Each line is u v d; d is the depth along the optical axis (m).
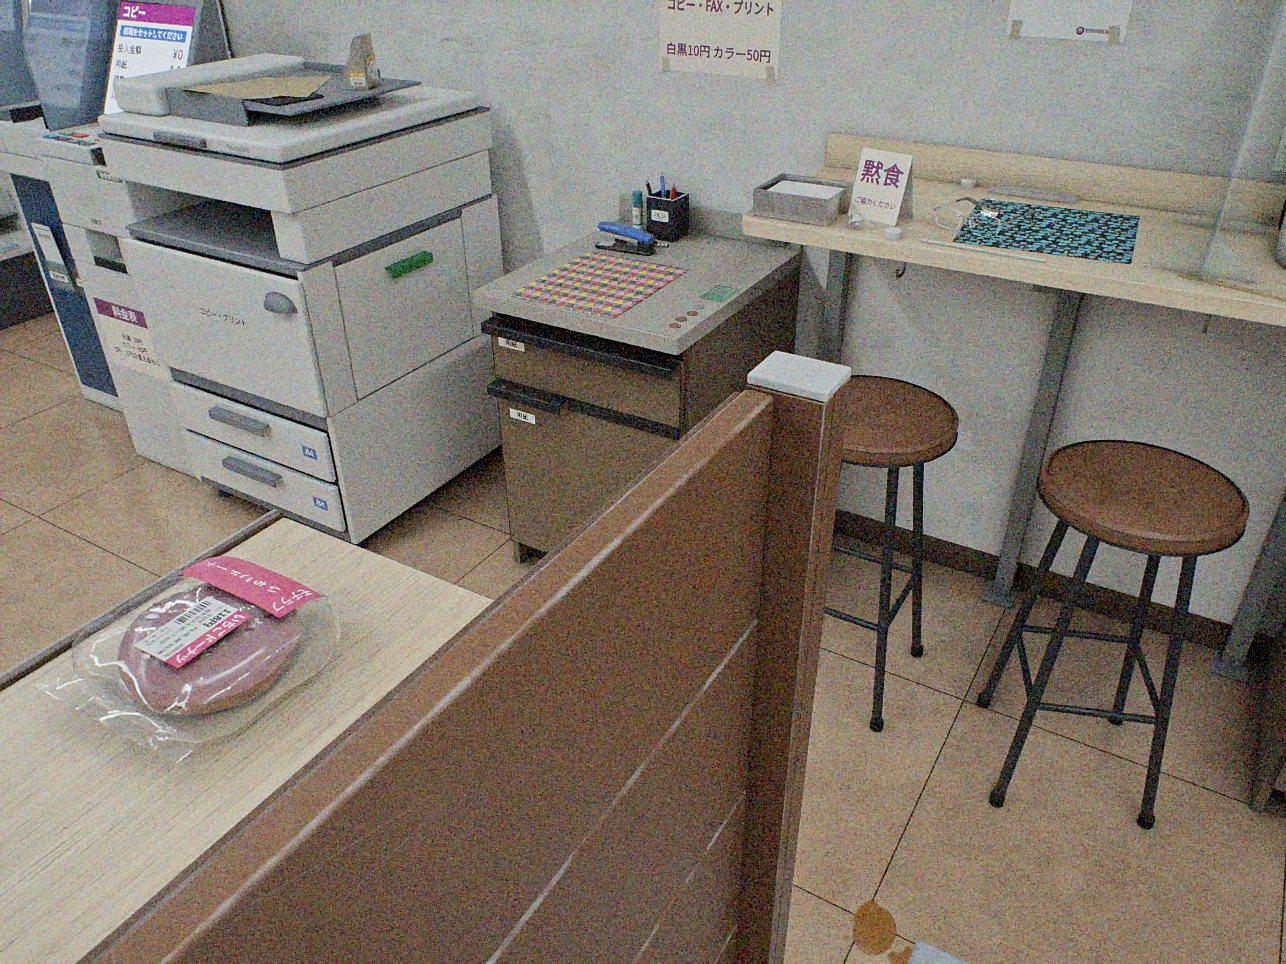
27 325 3.906
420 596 0.524
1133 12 1.756
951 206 1.894
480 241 2.610
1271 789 1.798
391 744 0.206
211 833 0.395
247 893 0.178
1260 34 1.676
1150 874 1.724
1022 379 2.168
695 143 2.320
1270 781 1.792
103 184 2.453
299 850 0.187
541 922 0.292
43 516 2.733
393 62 2.681
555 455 2.238
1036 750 1.969
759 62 2.150
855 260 2.245
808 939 1.627
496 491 2.817
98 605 2.395
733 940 0.501
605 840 0.318
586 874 0.312
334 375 2.290
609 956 0.350
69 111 2.616
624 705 0.301
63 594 2.434
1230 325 1.903
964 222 1.808
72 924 0.361
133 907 0.367
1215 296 1.491
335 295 2.228
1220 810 1.839
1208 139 1.784
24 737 0.442
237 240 2.291
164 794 0.413
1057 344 2.046
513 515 2.412
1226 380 1.952
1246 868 1.732
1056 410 2.159
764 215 1.847
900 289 2.220
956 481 2.367
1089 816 1.831
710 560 0.331
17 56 2.884
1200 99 1.763
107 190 2.456
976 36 1.905
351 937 0.210
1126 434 2.104
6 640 2.289
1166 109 1.796
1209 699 2.084
